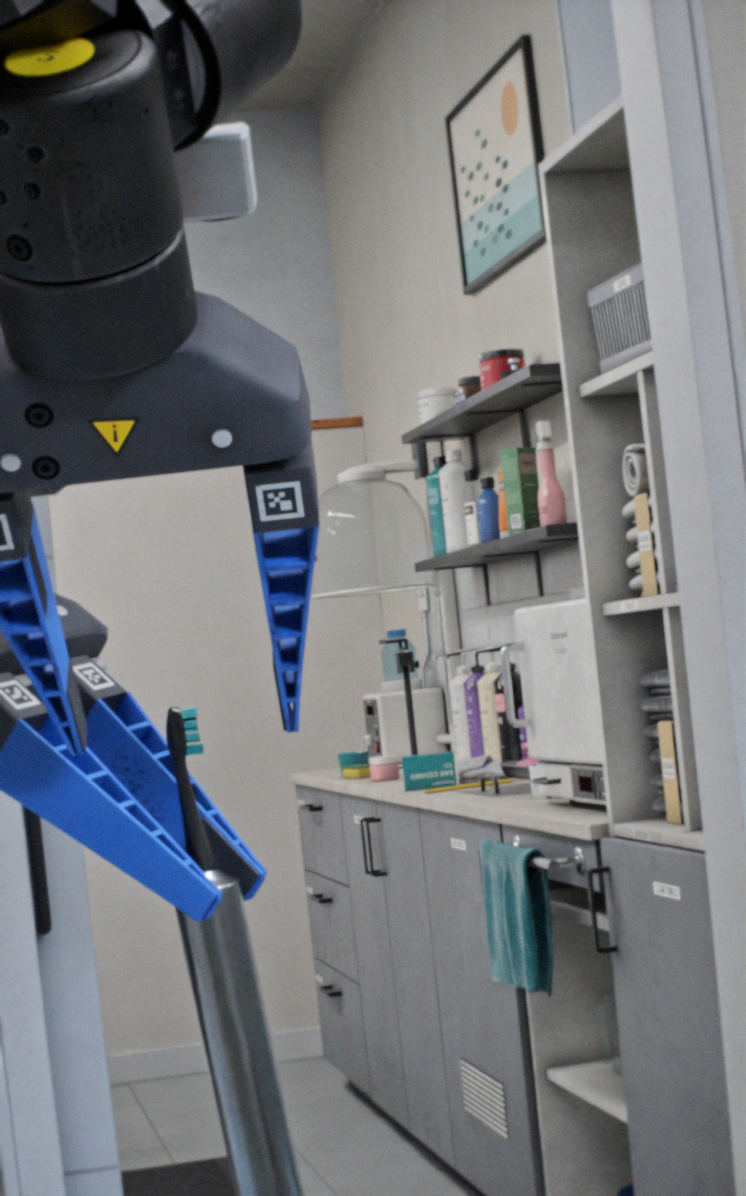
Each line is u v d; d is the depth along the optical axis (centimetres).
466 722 503.3
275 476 58.4
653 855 289.4
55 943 232.3
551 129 426.0
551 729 347.3
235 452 57.0
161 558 603.0
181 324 54.9
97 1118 232.4
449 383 521.8
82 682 72.3
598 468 313.3
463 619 526.9
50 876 232.6
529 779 432.9
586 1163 364.4
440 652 552.6
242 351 56.3
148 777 71.1
